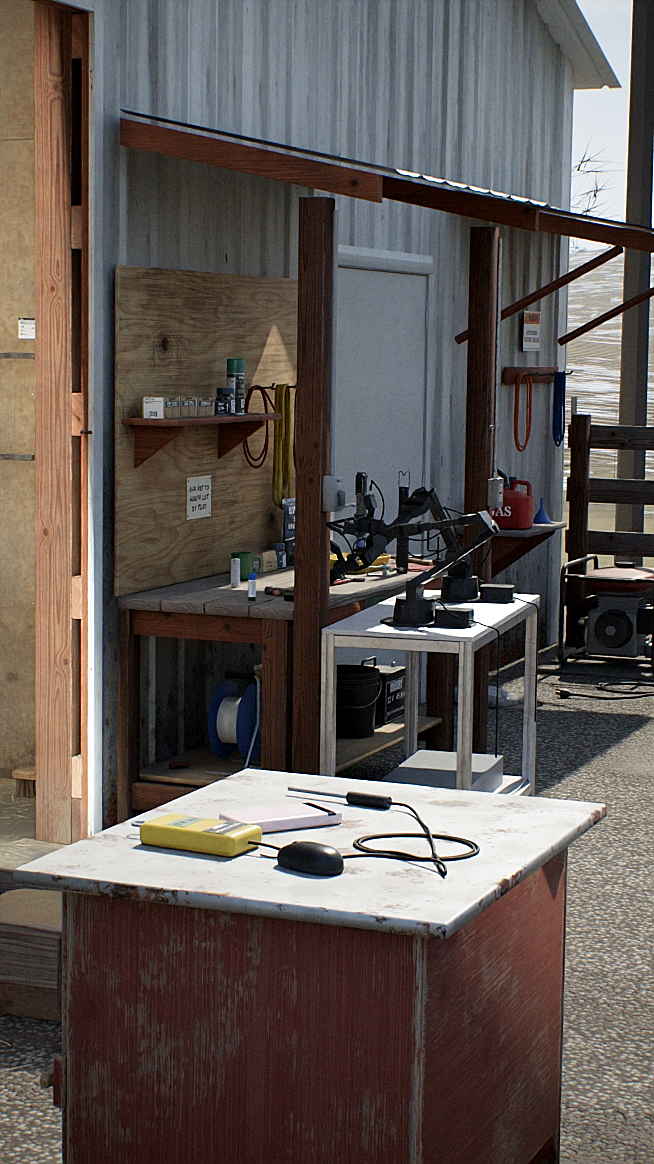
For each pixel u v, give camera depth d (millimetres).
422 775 7110
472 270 8231
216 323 7662
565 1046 5134
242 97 7823
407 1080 2197
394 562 8331
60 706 7071
